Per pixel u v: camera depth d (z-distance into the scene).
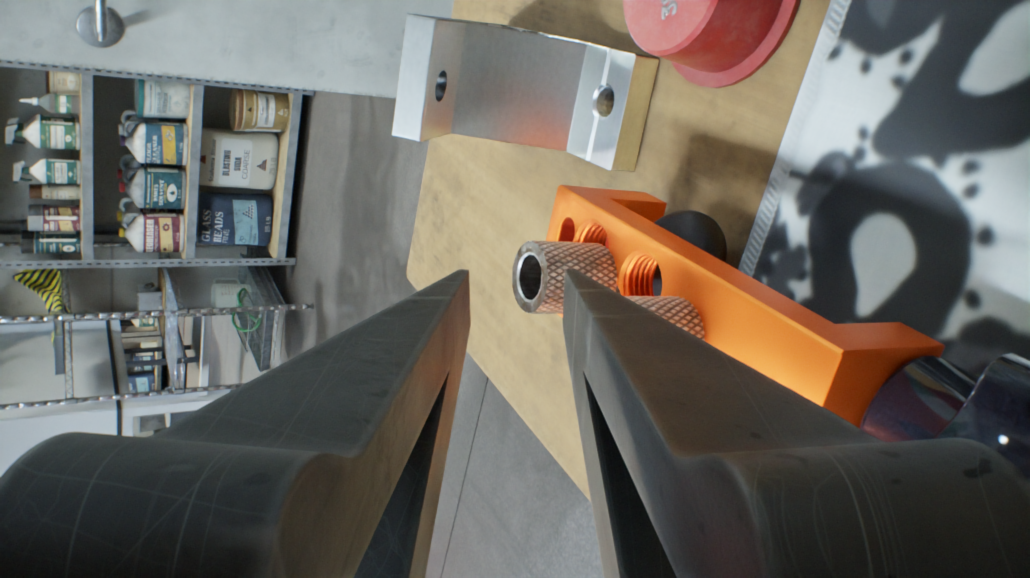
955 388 0.119
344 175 3.171
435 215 0.334
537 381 0.267
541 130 0.229
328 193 3.360
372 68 1.388
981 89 0.135
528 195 0.268
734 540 0.050
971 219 0.138
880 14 0.152
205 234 3.729
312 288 3.607
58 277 3.448
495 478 2.141
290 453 0.053
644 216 0.194
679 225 0.175
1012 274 0.132
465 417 2.288
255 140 3.609
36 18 1.106
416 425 0.085
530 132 0.229
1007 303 0.133
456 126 0.226
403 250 2.657
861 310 0.158
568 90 0.226
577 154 0.228
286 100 3.486
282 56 1.302
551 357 0.259
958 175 0.140
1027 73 0.129
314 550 0.053
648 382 0.077
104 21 1.094
